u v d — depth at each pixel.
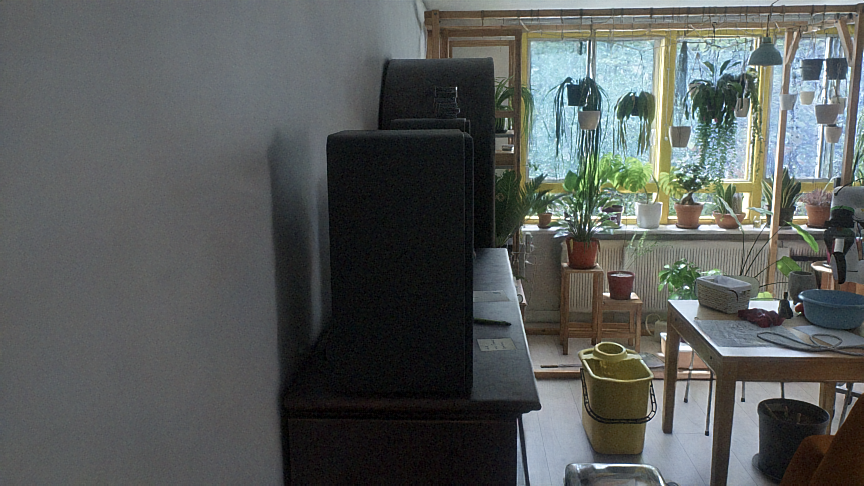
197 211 0.939
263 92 1.232
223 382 1.038
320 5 1.685
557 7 5.306
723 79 4.773
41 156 0.601
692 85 5.207
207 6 0.973
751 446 3.916
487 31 4.566
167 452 0.849
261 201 1.221
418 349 1.308
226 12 1.048
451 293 1.289
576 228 5.386
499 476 1.332
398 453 1.335
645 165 5.836
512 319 1.765
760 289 5.876
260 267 1.216
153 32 0.810
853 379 3.102
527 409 1.284
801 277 3.802
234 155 1.084
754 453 3.838
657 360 5.102
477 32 4.570
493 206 2.656
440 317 1.297
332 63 1.829
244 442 1.133
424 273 1.283
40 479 0.600
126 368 0.748
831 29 5.648
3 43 0.552
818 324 3.476
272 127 1.287
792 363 3.105
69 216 0.643
